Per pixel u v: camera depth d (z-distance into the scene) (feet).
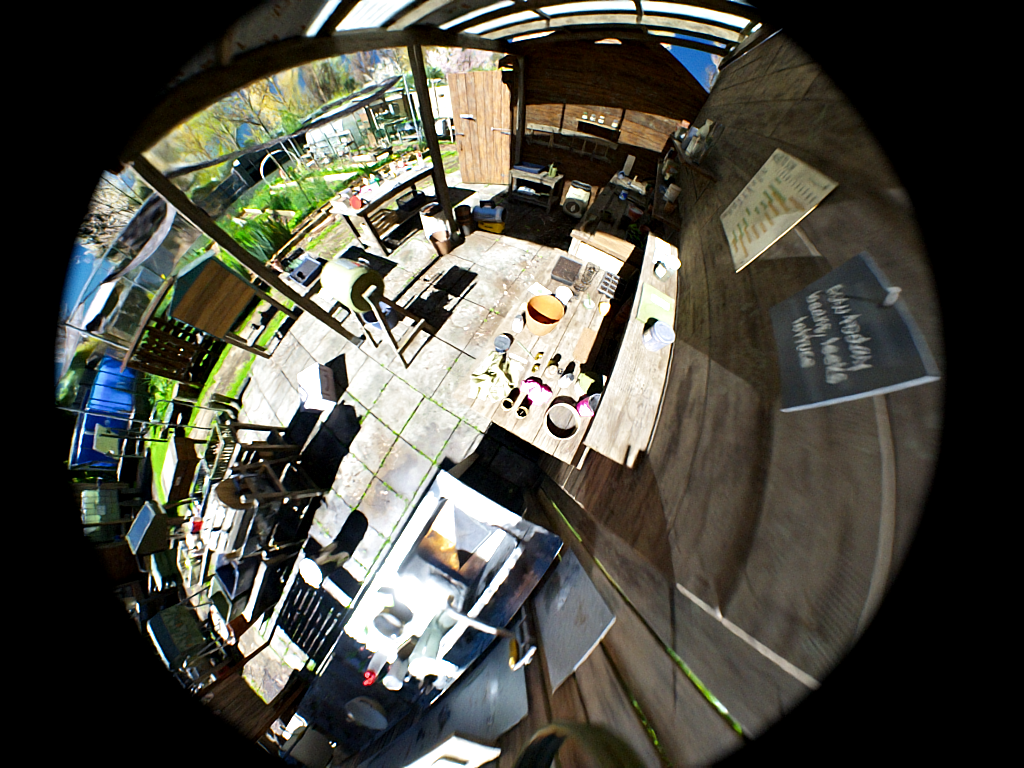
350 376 5.832
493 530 2.690
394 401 5.588
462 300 6.746
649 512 1.051
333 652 1.266
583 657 0.703
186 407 4.860
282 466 4.724
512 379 3.085
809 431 0.346
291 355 6.110
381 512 4.536
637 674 0.394
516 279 7.098
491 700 0.727
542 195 8.486
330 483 4.701
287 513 3.823
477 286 6.957
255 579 2.278
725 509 0.585
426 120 3.218
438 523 2.712
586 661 0.672
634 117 3.814
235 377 5.742
